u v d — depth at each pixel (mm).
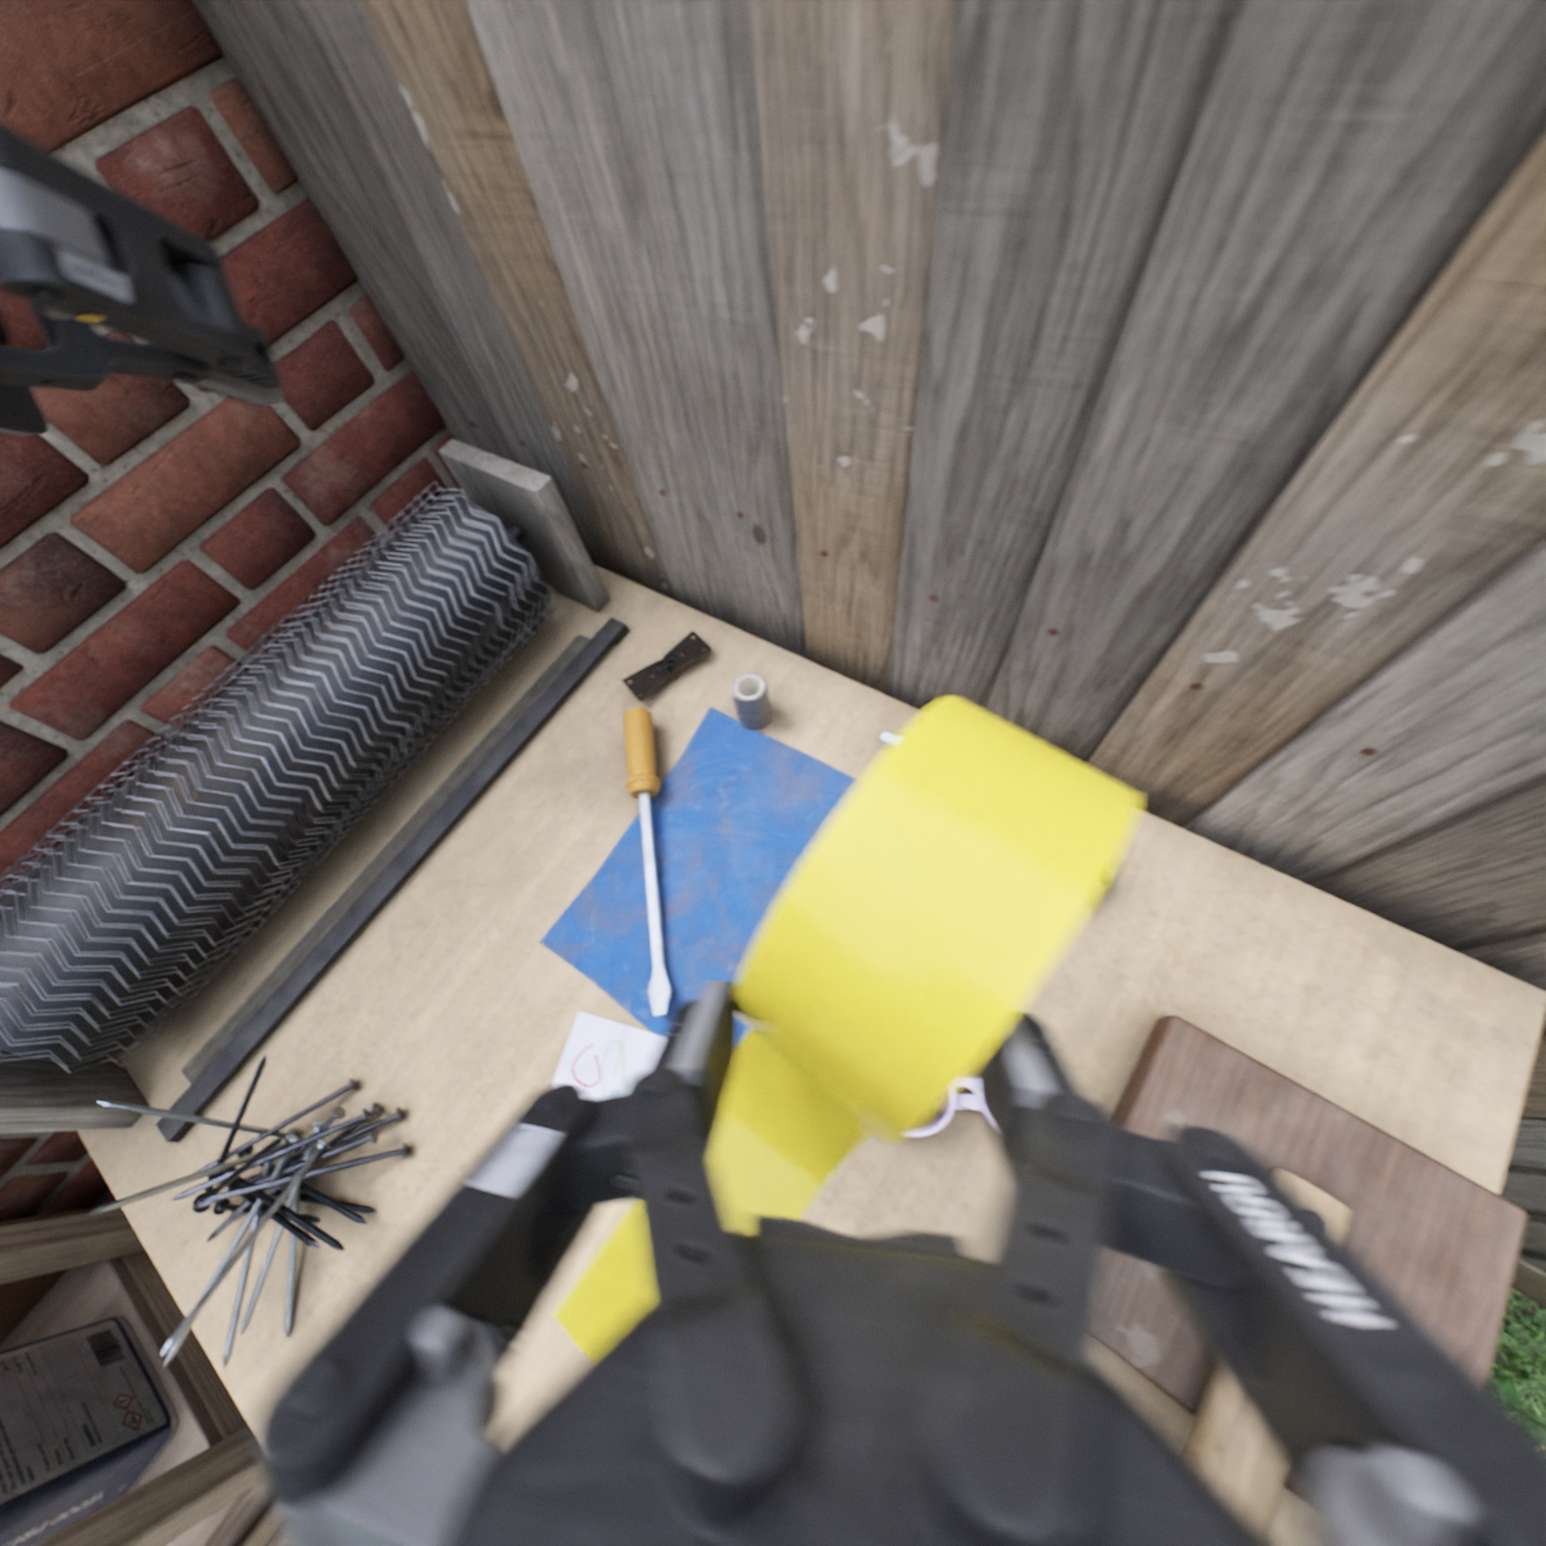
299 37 430
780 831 582
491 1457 65
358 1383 71
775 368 424
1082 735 532
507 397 634
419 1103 531
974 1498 52
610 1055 520
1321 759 404
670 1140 103
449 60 383
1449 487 267
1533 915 412
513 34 344
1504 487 258
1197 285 261
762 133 310
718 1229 81
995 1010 115
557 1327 445
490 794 659
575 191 400
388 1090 540
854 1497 59
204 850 519
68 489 531
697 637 685
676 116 331
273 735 537
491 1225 90
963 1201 436
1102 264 278
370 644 568
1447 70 192
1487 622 293
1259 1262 78
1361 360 255
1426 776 376
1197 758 473
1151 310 276
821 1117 202
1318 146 216
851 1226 441
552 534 650
